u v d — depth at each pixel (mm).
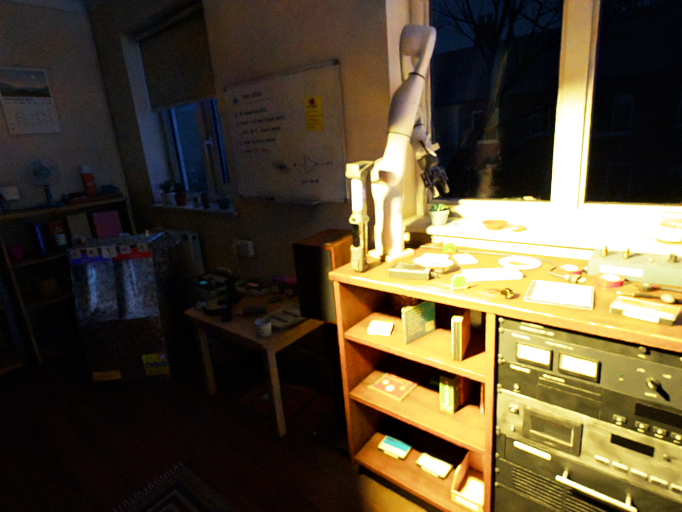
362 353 1471
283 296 2112
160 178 3027
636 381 840
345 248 1504
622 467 900
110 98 3031
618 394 869
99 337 2211
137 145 2952
